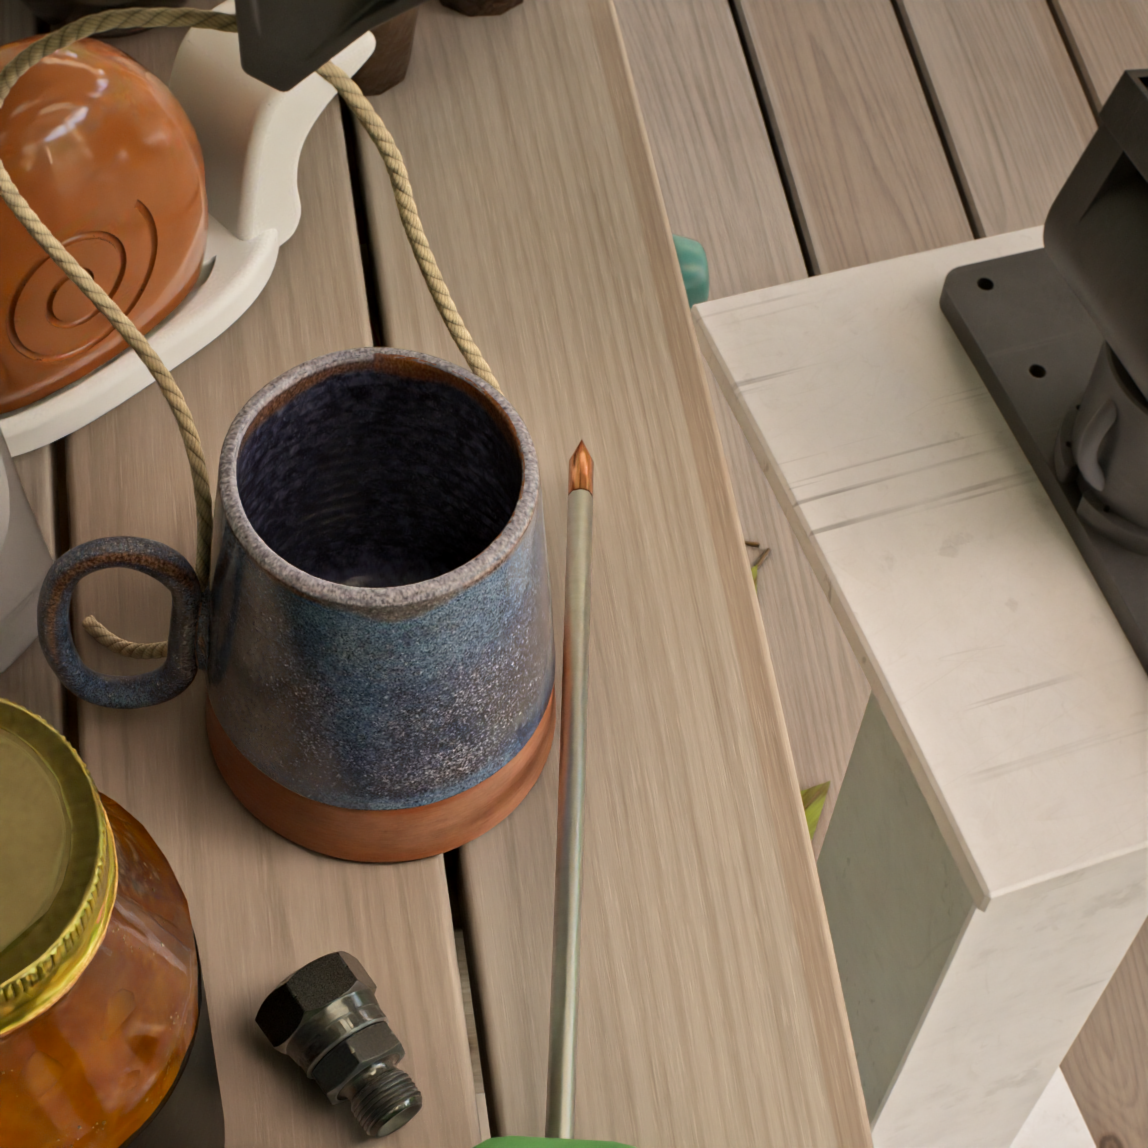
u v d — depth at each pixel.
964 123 1.960
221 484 0.570
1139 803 0.725
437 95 0.781
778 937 0.632
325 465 0.628
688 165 1.928
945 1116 1.117
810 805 1.636
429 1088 0.612
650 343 0.729
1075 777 0.729
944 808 0.725
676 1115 0.608
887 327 0.815
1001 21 2.024
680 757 0.659
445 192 0.759
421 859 0.644
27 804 0.463
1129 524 0.753
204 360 0.726
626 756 0.659
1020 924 0.936
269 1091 0.612
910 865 0.958
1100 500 0.757
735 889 0.639
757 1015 0.622
